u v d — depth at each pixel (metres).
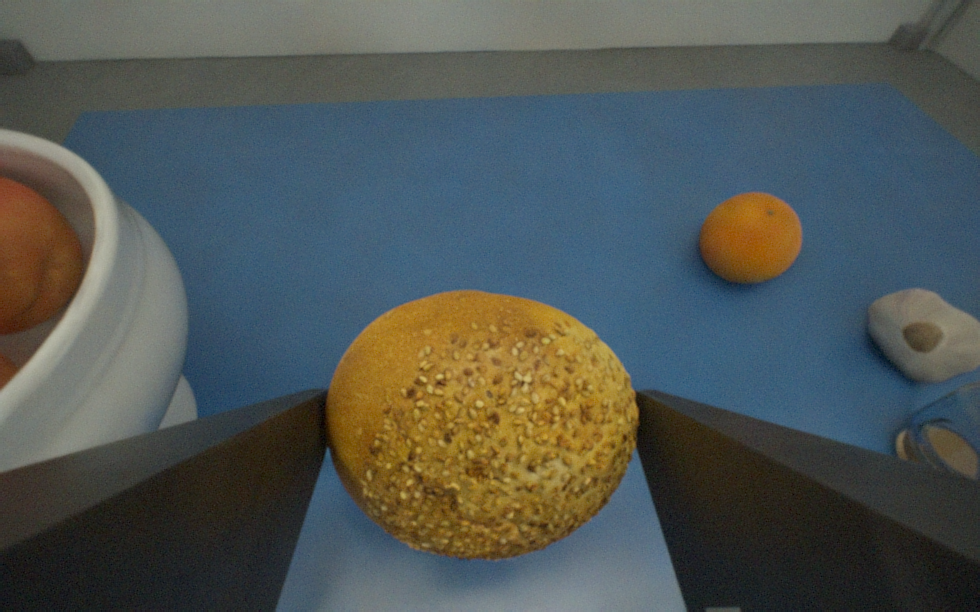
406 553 0.274
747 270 0.370
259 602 0.083
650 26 0.638
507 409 0.092
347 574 0.266
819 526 0.055
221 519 0.071
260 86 0.554
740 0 0.628
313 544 0.274
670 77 0.615
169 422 0.295
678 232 0.443
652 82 0.605
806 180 0.499
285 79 0.565
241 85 0.553
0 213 0.220
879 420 0.339
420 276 0.396
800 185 0.494
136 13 0.537
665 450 0.101
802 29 0.674
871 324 0.366
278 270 0.392
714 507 0.079
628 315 0.383
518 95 0.571
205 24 0.556
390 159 0.485
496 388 0.093
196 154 0.474
